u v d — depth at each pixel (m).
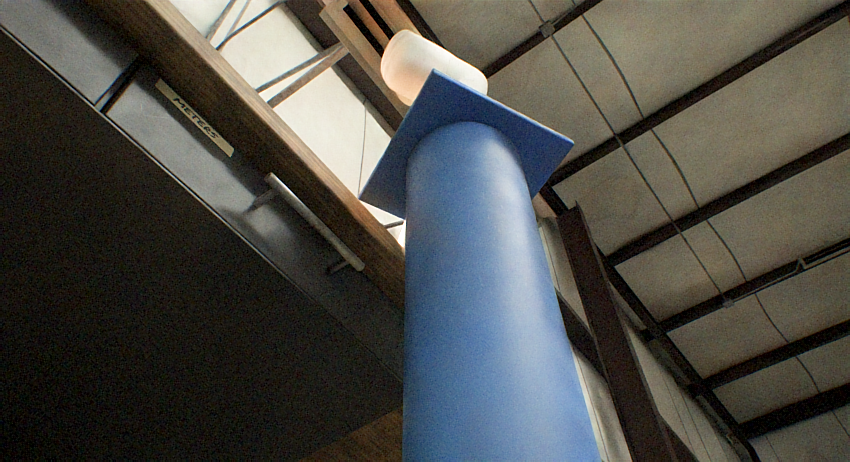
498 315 0.596
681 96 6.849
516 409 0.513
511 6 6.089
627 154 6.962
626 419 4.980
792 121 7.082
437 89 0.877
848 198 7.782
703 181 7.510
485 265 0.653
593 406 5.213
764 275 8.492
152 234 0.745
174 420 0.914
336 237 0.839
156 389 0.880
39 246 0.751
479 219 0.716
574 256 6.520
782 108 6.976
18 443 0.928
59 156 0.690
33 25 0.657
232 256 0.764
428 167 0.839
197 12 3.061
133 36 0.769
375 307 0.930
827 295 8.758
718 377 9.625
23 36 0.638
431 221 0.743
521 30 6.257
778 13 6.369
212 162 0.780
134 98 0.723
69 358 0.845
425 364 0.585
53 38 0.670
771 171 7.520
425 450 0.517
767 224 7.931
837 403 9.877
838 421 9.870
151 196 0.718
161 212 0.729
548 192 6.902
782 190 7.647
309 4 4.107
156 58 0.783
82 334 0.824
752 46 6.561
